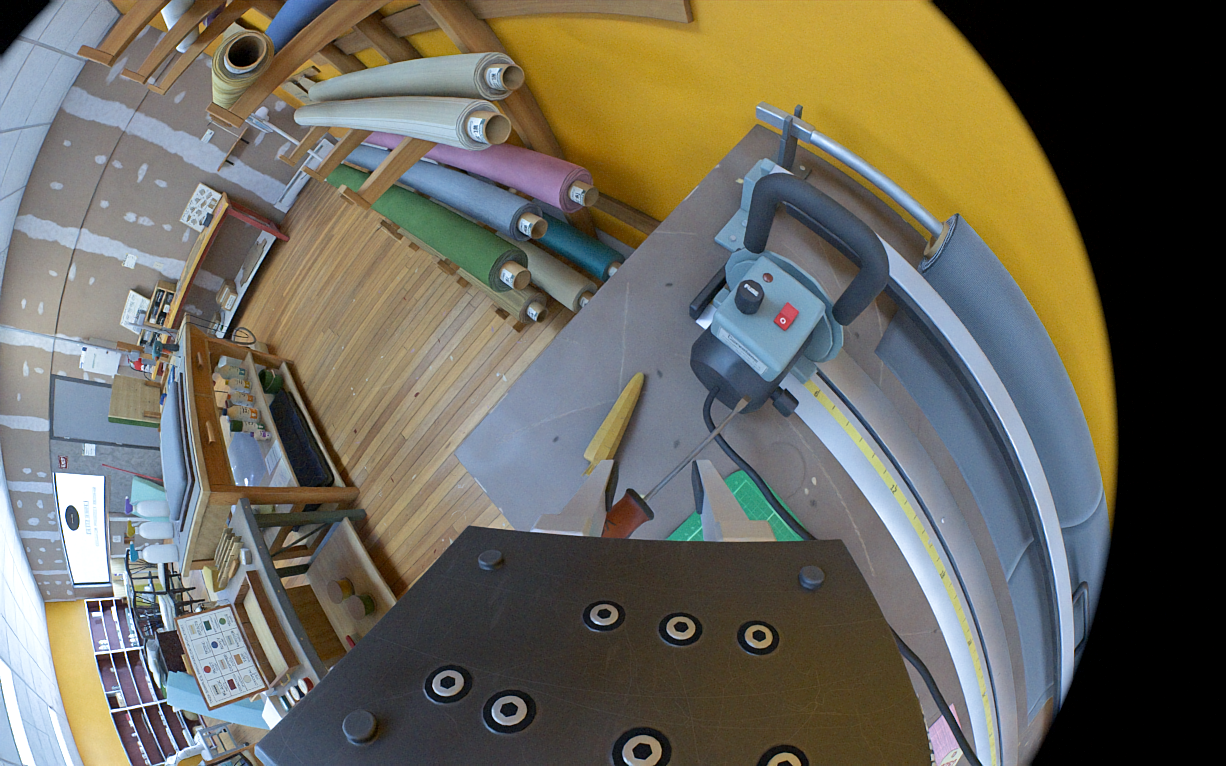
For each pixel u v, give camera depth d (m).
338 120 0.690
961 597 0.131
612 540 0.083
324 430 2.036
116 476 3.264
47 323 1.491
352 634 1.546
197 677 0.798
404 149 0.607
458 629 0.064
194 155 1.762
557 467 0.428
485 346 1.532
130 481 3.513
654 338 0.382
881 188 0.153
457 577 0.080
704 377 0.294
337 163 0.823
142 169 1.460
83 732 1.776
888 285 0.166
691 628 0.051
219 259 2.773
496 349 1.504
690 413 0.357
